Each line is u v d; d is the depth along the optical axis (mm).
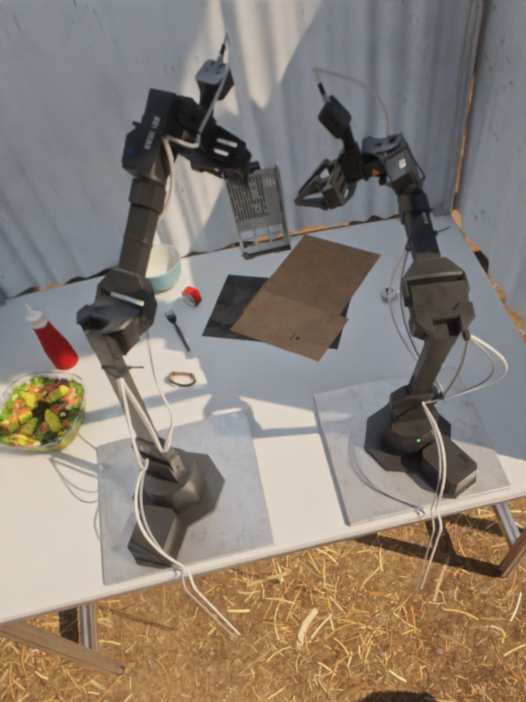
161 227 1353
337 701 1629
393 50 1094
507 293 1315
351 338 1287
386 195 1418
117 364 753
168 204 708
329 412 1177
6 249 1288
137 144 652
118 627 1735
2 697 1645
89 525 1090
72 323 1338
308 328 1299
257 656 1690
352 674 1662
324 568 1807
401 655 1683
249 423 1171
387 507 1077
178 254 1333
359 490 1094
